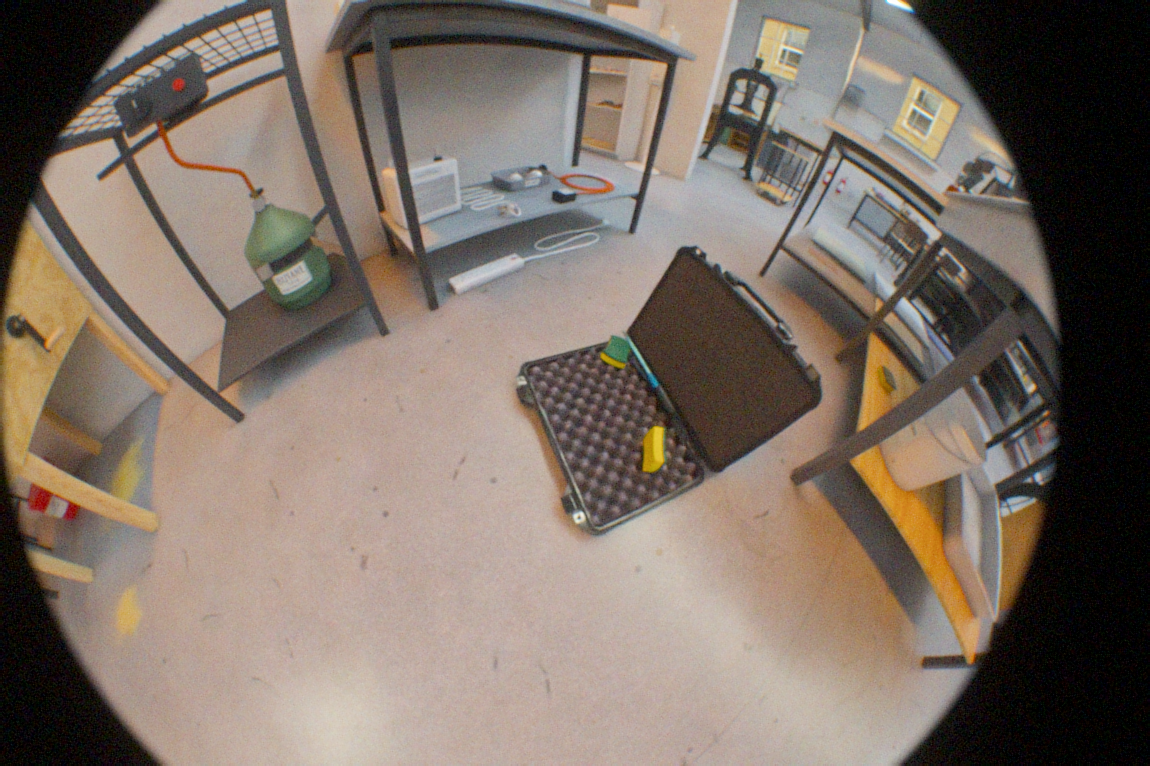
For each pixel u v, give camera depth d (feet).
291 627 1.311
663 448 1.893
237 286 2.677
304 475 2.013
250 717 0.738
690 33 3.760
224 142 1.489
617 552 1.838
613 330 3.049
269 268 1.970
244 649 1.085
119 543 1.083
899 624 0.977
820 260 3.299
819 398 1.224
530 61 2.782
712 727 0.988
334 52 1.546
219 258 2.278
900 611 1.057
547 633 1.519
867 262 6.417
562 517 1.984
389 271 3.587
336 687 1.123
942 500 1.087
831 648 1.127
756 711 0.986
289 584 1.498
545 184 3.724
